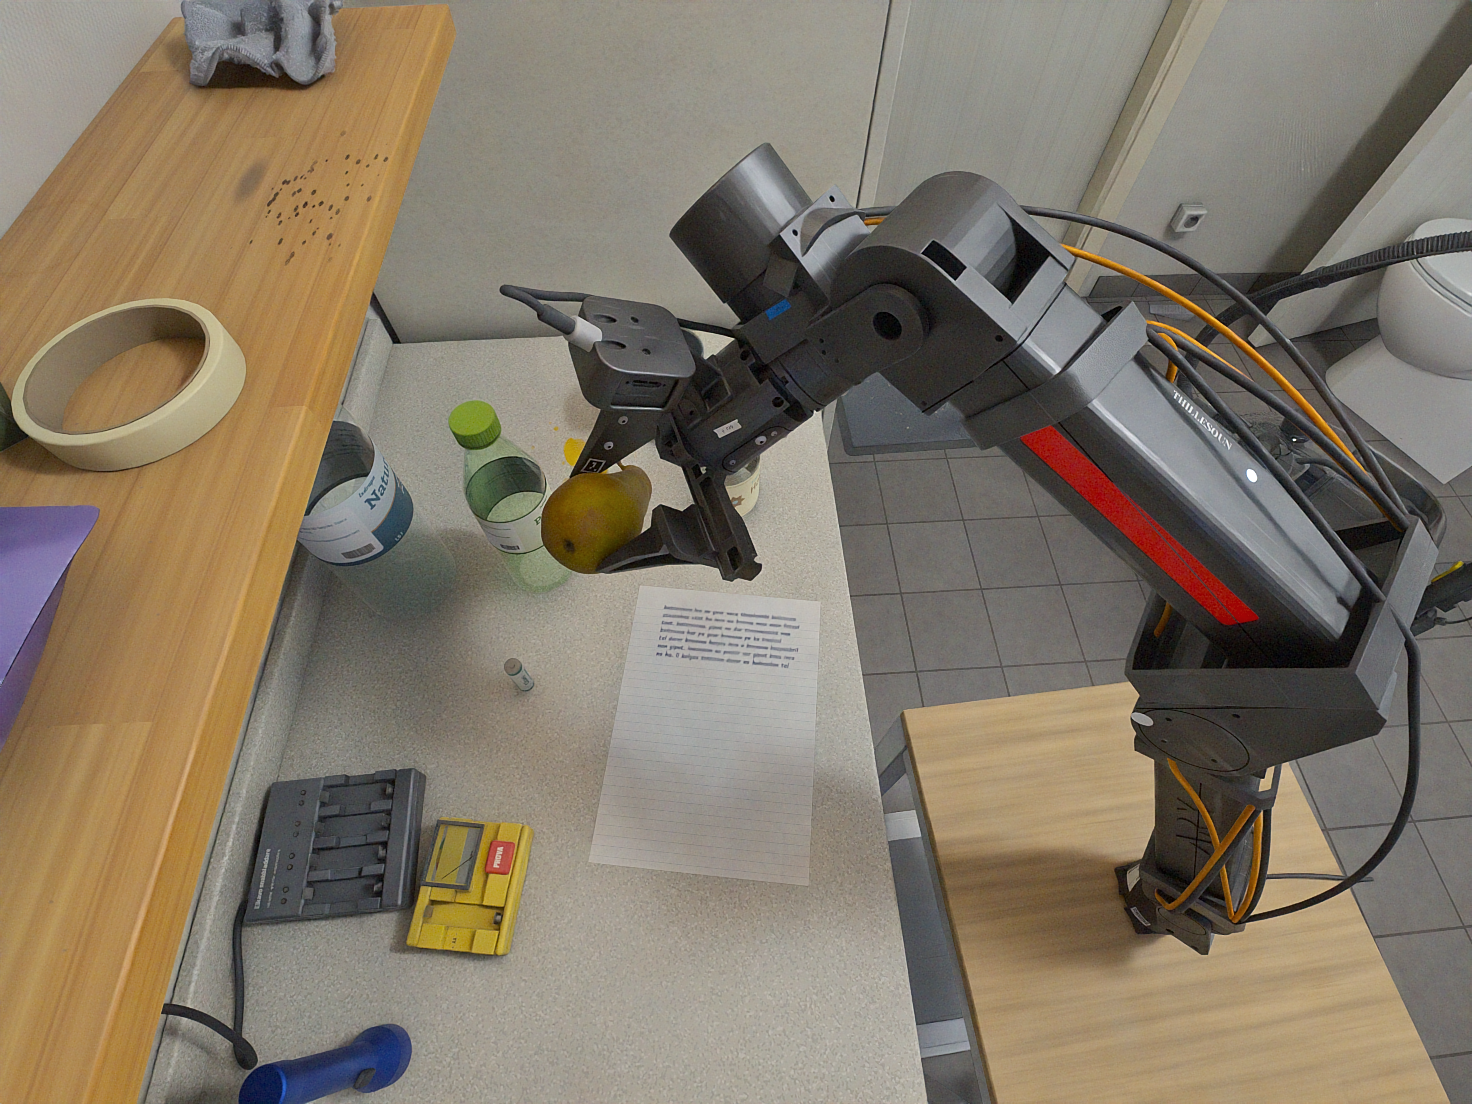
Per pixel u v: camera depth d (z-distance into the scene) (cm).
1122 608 166.6
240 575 27.1
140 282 35.9
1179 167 185.7
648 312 31.9
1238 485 27.1
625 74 62.2
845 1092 48.1
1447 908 133.3
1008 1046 54.2
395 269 78.2
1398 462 190.0
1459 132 154.4
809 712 62.0
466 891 52.4
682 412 35.8
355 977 51.3
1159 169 186.0
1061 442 27.5
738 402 34.6
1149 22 161.4
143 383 32.2
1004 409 27.6
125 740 23.7
